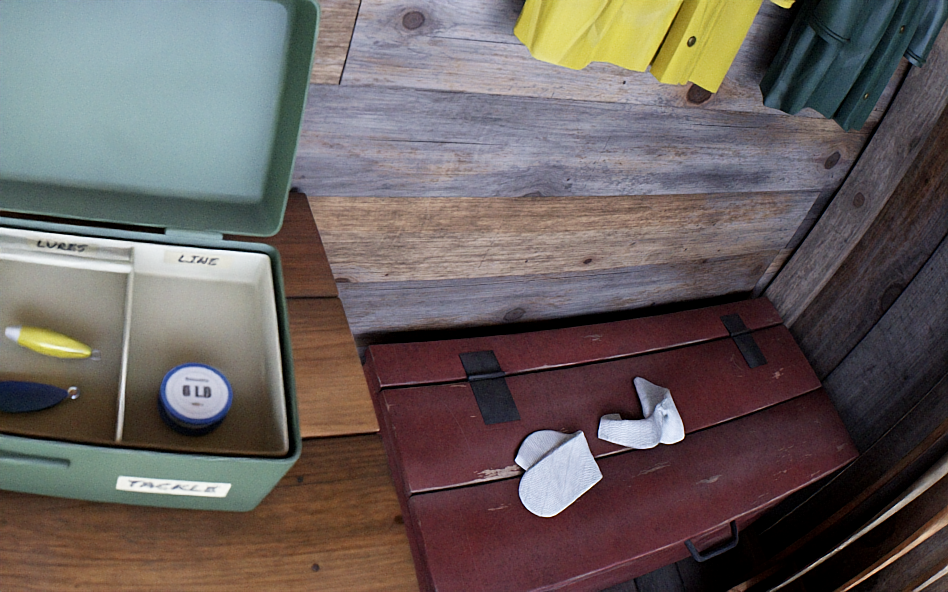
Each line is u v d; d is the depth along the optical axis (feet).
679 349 2.888
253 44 1.939
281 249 2.366
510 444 2.588
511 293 3.117
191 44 1.959
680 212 2.789
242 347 1.787
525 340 3.065
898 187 2.264
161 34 1.961
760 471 2.157
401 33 2.248
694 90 2.320
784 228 2.895
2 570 1.464
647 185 2.652
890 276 2.247
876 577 1.647
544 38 1.941
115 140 2.072
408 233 2.834
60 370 1.724
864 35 1.674
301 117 1.813
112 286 1.958
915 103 2.060
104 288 1.951
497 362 2.963
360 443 1.741
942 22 1.491
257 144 2.027
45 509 1.605
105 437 1.568
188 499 1.547
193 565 1.478
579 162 2.577
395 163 2.590
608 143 2.518
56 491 1.594
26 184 2.116
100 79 2.021
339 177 2.632
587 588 2.667
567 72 2.304
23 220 1.978
